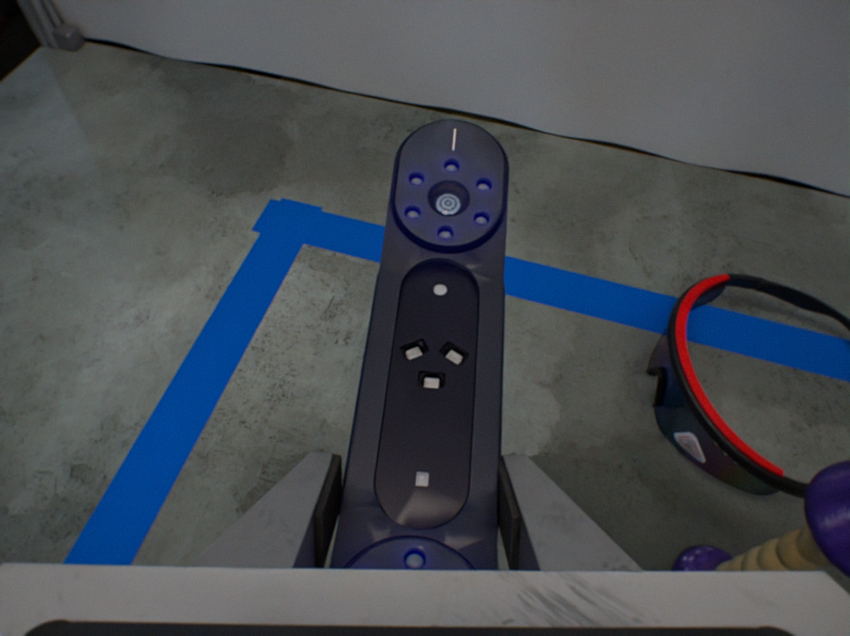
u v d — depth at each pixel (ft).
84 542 1.034
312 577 0.256
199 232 1.443
